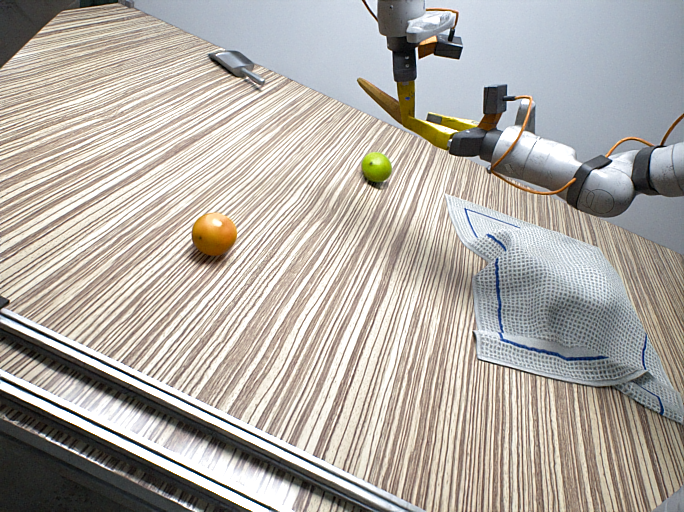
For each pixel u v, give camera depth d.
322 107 1.497
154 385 0.597
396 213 1.152
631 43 1.328
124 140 1.013
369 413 0.695
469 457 0.694
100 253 0.758
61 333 0.634
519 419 0.781
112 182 0.898
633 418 0.873
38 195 0.810
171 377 0.637
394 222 1.118
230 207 0.957
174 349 0.670
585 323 0.967
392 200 1.194
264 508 0.533
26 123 0.948
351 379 0.731
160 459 0.533
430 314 0.908
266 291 0.813
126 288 0.723
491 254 1.113
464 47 1.427
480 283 1.025
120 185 0.899
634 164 0.767
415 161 1.417
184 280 0.772
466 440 0.715
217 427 0.583
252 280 0.822
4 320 0.598
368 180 1.233
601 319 0.977
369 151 1.366
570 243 1.120
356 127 1.466
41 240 0.740
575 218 1.481
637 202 1.499
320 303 0.834
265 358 0.708
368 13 1.449
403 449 0.668
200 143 1.103
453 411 0.748
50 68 1.137
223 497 0.525
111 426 0.543
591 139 1.453
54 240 0.748
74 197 0.835
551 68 1.397
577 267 1.023
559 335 0.933
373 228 1.069
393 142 1.471
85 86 1.127
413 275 0.984
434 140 0.874
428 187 1.315
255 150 1.160
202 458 0.571
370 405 0.706
